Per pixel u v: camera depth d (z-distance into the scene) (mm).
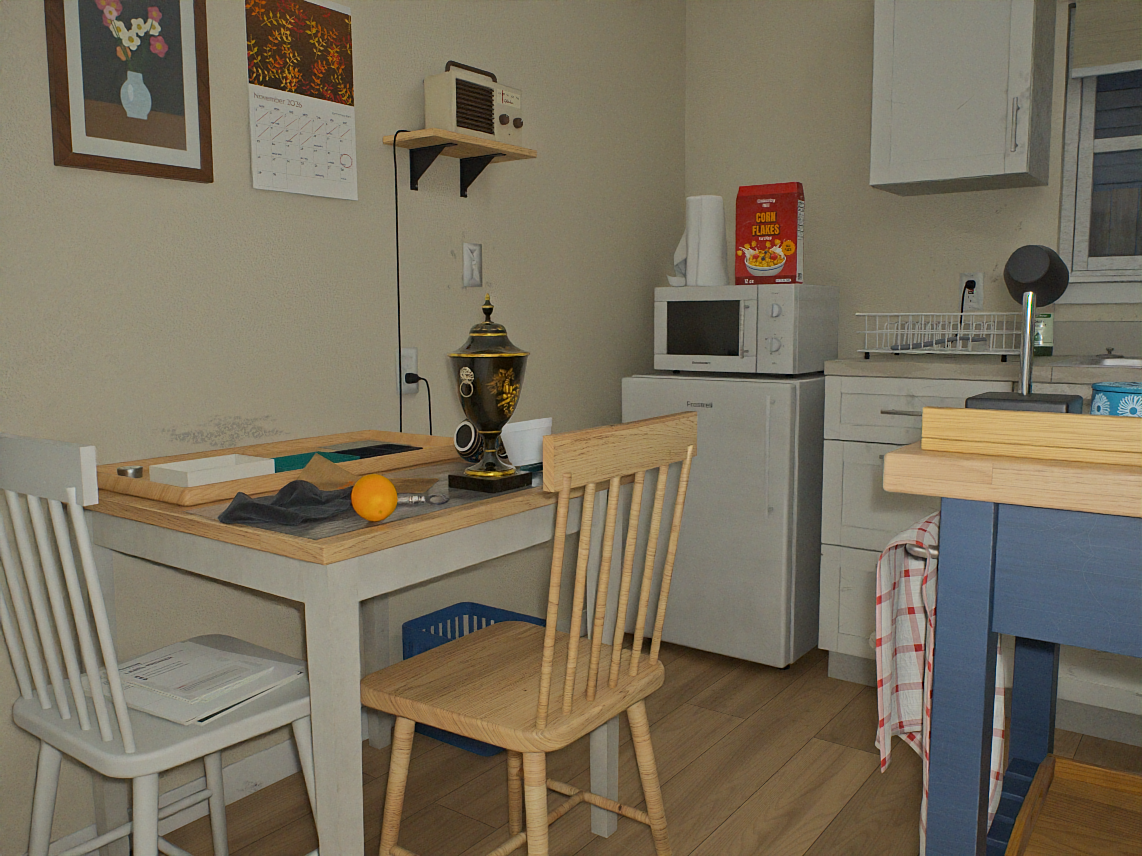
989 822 1042
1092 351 2637
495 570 2663
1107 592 820
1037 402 854
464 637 1682
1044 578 850
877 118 2652
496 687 1454
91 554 1166
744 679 2661
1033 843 1026
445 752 2225
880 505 2455
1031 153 2468
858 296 3047
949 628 890
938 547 938
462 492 1555
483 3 2469
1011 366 2219
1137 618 808
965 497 851
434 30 2332
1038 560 851
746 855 1790
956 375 2296
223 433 1928
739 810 1954
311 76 2035
